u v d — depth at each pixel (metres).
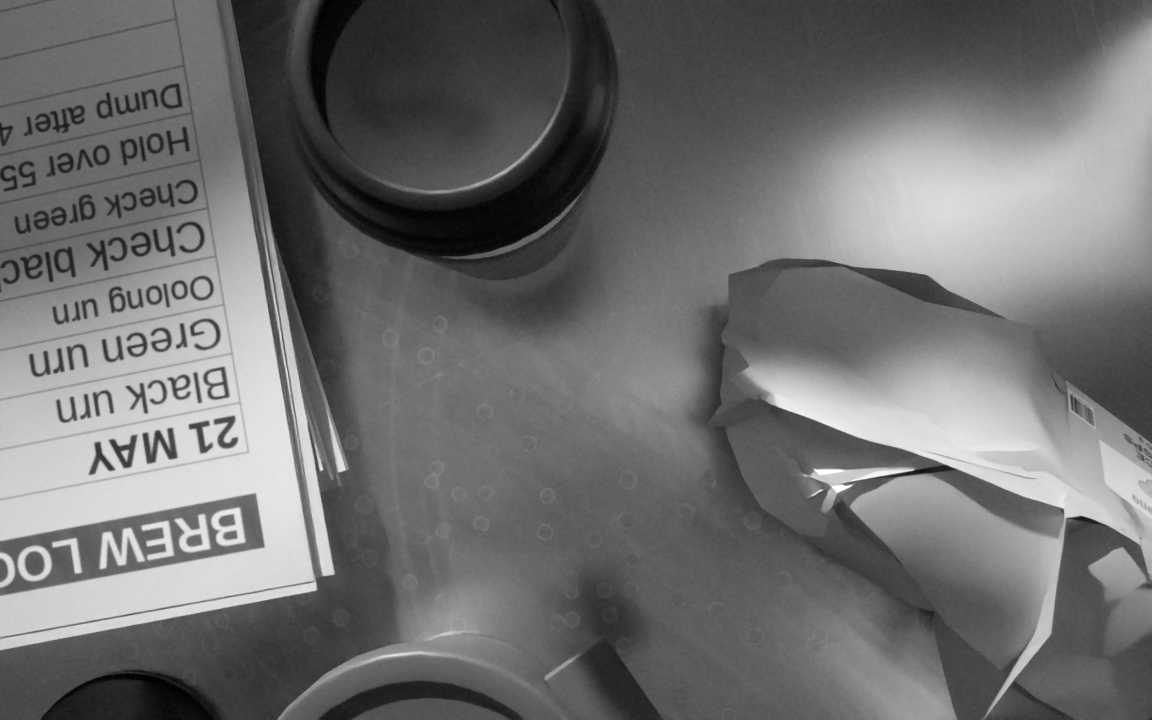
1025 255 0.249
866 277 0.213
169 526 0.241
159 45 0.248
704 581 0.252
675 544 0.253
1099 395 0.246
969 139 0.252
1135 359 0.245
